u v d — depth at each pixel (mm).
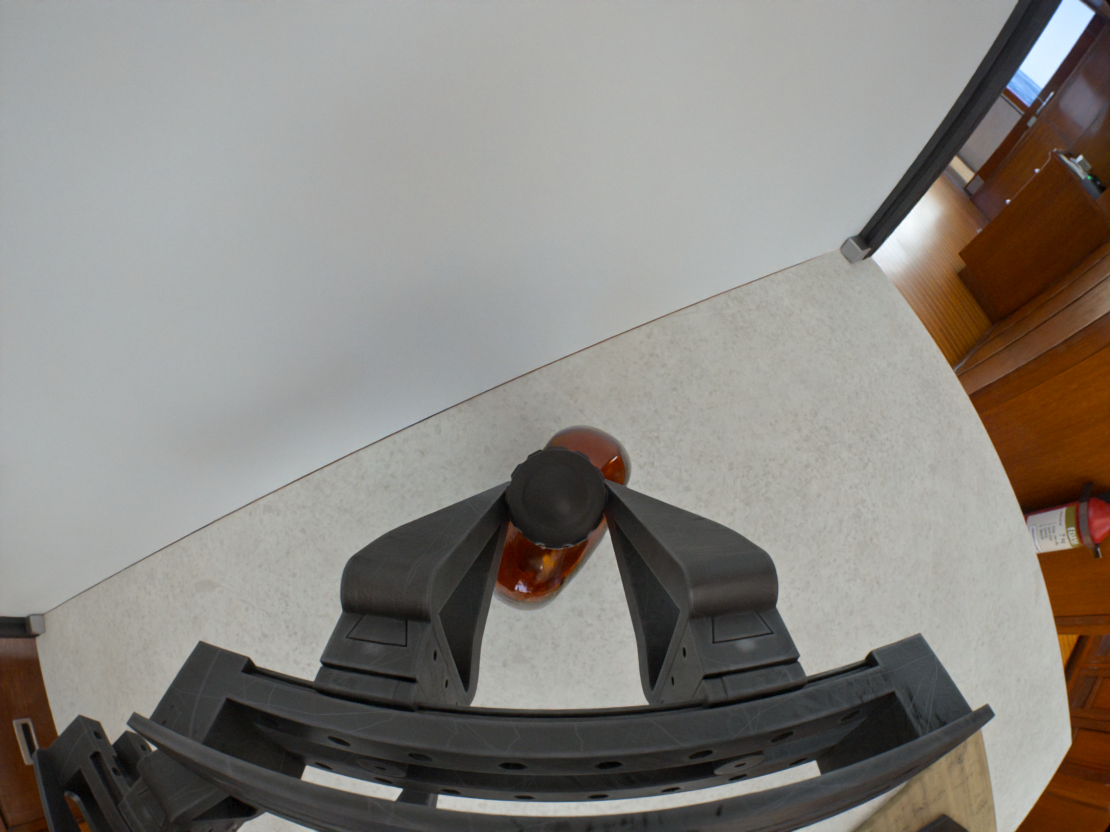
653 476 333
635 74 137
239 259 132
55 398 109
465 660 90
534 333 310
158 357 142
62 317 88
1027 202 871
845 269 422
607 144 172
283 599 293
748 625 62
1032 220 885
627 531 109
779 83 160
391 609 66
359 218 150
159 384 154
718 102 165
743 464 336
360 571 68
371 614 66
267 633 280
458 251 198
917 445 338
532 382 365
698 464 336
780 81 159
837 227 371
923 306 1344
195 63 61
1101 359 332
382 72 99
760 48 136
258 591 294
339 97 99
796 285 409
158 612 275
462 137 138
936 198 1698
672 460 338
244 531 313
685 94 155
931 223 1584
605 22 110
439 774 57
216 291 137
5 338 69
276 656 273
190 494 254
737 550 73
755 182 244
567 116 148
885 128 222
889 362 374
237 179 103
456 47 102
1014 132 1167
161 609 277
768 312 394
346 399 266
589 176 188
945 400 357
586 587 302
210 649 53
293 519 319
